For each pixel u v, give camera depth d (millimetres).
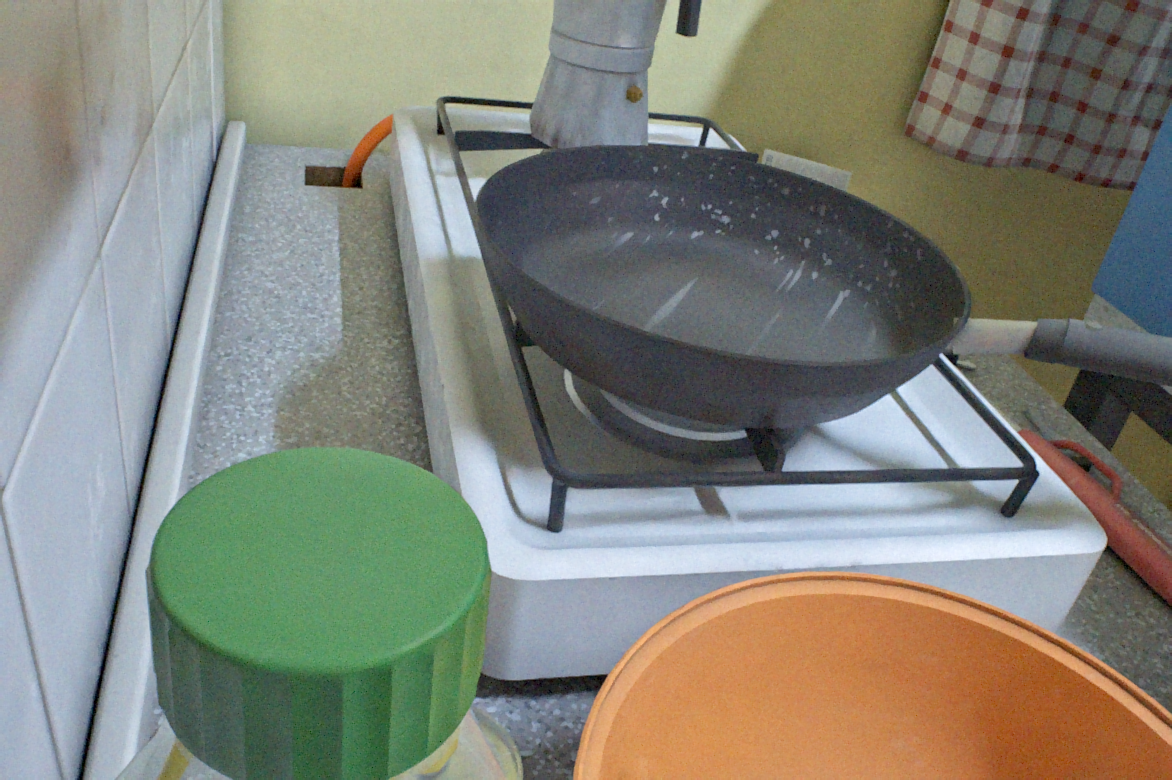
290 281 708
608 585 395
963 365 749
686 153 586
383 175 898
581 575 390
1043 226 1190
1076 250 1221
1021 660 364
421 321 583
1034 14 931
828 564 417
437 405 506
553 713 424
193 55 666
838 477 435
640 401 429
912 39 1023
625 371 411
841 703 388
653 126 880
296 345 638
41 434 303
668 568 399
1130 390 801
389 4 896
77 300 348
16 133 272
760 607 361
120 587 431
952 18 977
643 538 427
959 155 998
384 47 916
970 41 961
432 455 525
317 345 642
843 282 557
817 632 376
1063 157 1054
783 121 1043
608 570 393
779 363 387
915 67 1041
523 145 722
